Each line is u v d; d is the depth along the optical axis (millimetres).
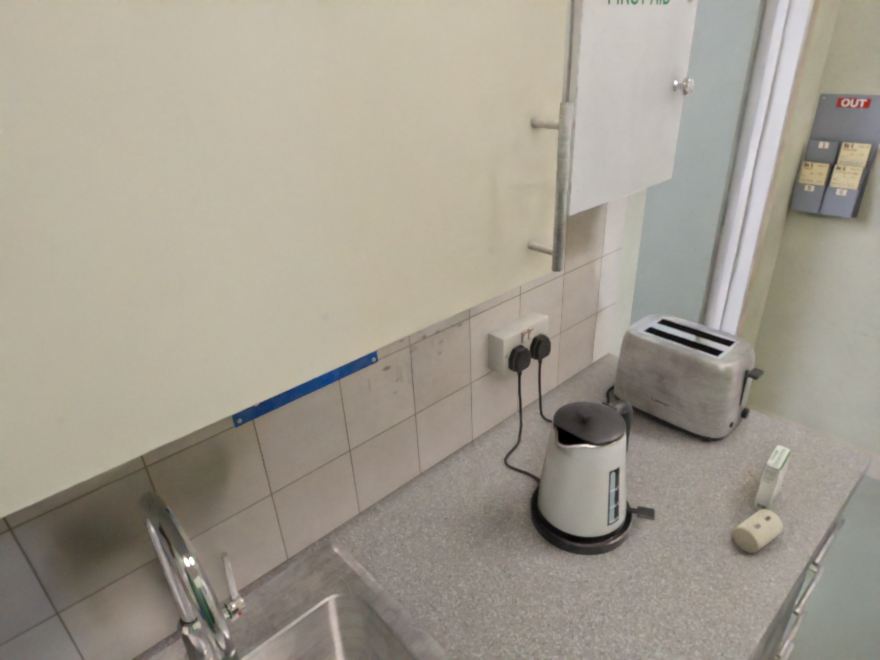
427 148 476
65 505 686
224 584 893
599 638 821
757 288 2272
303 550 989
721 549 950
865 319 2150
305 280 436
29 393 333
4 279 307
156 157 338
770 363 2480
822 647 1708
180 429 405
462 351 1111
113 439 375
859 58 1898
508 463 1166
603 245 1344
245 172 377
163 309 370
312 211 421
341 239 446
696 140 2116
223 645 578
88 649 769
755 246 2142
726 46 1936
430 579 924
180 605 759
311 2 371
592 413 908
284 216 407
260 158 381
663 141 1095
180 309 377
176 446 761
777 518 950
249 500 873
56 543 693
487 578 920
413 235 496
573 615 855
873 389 2213
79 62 298
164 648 837
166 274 364
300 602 893
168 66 327
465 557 960
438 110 471
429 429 1120
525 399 1329
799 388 2424
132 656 820
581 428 906
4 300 310
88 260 331
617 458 901
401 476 1107
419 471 1141
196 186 359
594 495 914
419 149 470
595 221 1286
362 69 411
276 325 432
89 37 298
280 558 958
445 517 1042
